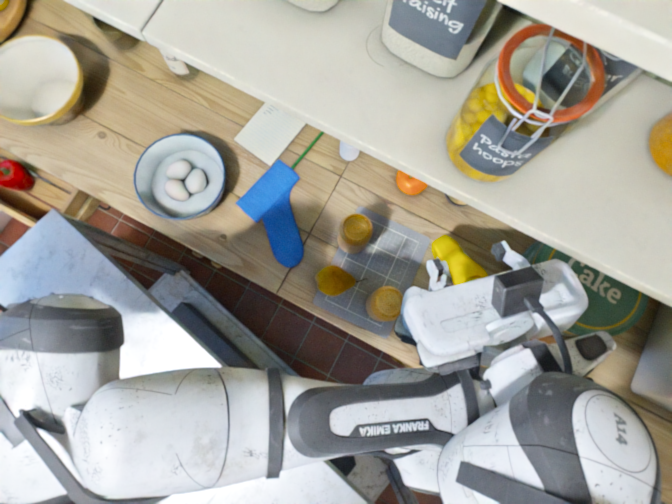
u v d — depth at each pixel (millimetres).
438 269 532
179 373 401
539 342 438
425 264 947
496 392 444
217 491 828
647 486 272
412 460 543
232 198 962
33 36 913
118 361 431
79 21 1035
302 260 940
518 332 489
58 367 378
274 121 994
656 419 899
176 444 356
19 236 1829
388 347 910
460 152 464
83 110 991
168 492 369
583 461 271
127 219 1858
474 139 426
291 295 924
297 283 930
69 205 1124
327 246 948
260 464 394
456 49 462
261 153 977
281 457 392
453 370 466
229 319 1654
